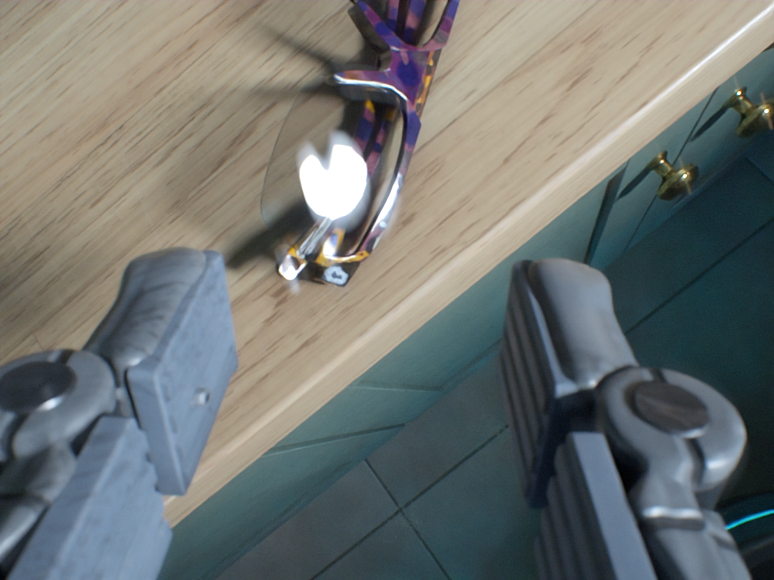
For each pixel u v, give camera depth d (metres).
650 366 1.034
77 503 0.059
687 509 0.061
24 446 0.065
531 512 1.039
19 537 0.057
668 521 0.059
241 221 0.223
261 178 0.224
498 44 0.212
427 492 1.081
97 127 0.243
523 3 0.212
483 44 0.213
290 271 0.198
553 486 0.070
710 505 0.069
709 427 0.067
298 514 1.125
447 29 0.207
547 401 0.075
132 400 0.077
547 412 0.076
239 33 0.235
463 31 0.215
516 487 1.050
